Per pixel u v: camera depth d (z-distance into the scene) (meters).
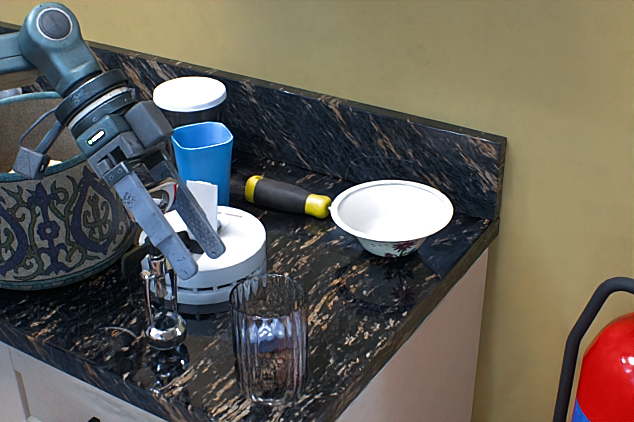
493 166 1.068
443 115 1.098
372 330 0.926
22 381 1.025
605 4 0.939
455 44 1.050
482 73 1.048
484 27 1.022
